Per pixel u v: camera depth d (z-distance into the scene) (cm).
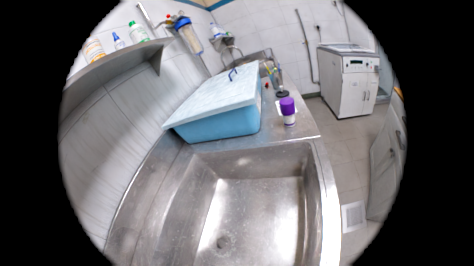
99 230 13.8
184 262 27.4
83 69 9.5
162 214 31.2
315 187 24.3
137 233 25.8
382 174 39.4
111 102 28.0
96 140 22.5
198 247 36.3
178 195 37.1
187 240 33.5
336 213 14.7
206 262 30.2
